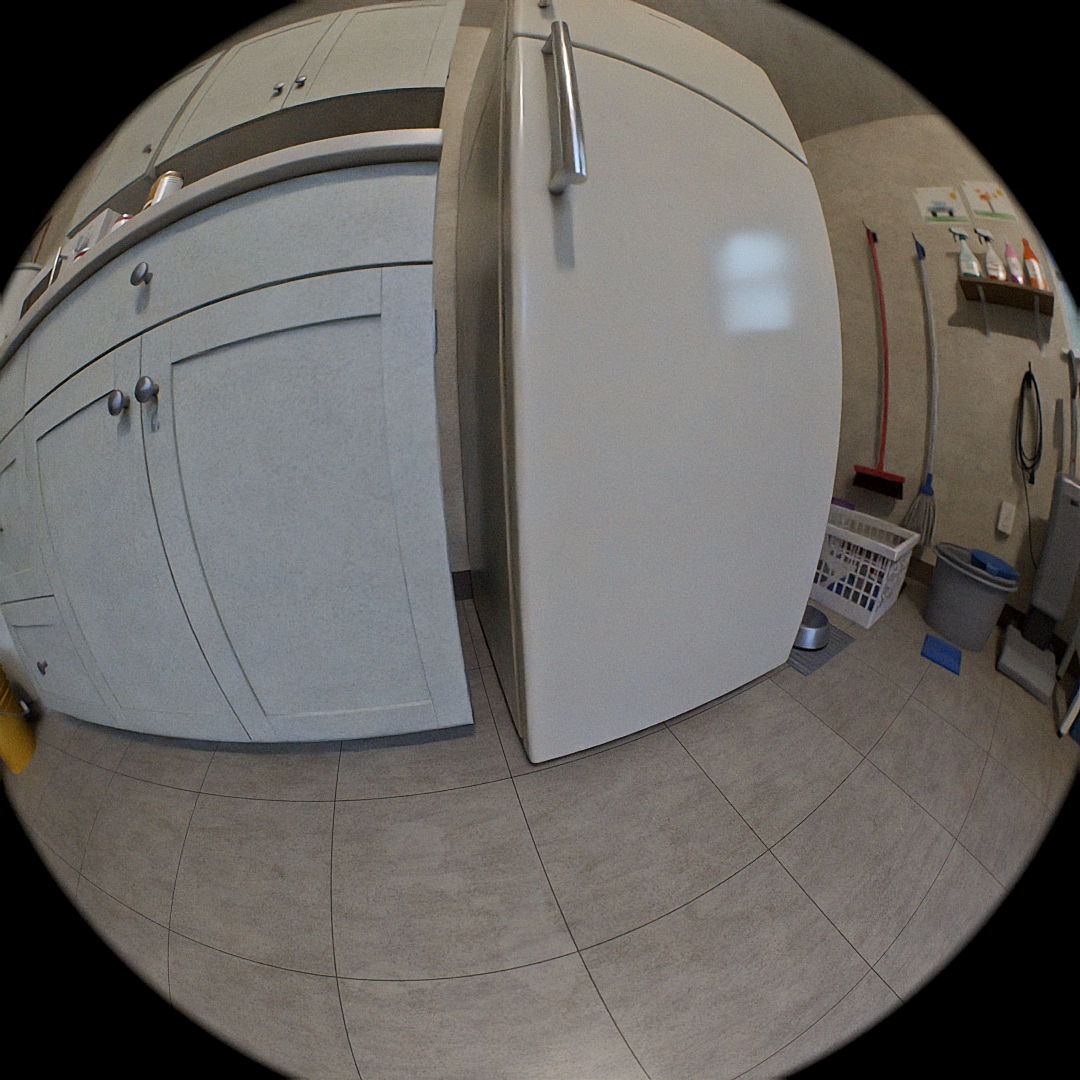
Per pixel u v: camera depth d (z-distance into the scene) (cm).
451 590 42.3
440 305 78.8
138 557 27.2
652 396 34.8
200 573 31.0
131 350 18.8
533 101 18.5
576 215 25.8
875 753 39.1
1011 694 26.5
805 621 82.7
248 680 37.5
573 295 28.9
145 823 20.6
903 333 80.4
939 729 35.3
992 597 43.0
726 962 16.8
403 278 29.2
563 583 38.7
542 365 30.5
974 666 44.2
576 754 54.5
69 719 25.5
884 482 105.5
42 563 16.6
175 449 25.9
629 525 39.0
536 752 47.4
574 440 33.9
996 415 46.6
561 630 40.8
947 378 66.3
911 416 90.1
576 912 28.1
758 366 37.8
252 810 35.0
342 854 33.0
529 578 37.4
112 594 26.0
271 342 27.3
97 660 25.8
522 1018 13.4
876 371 101.7
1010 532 46.7
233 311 23.7
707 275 31.7
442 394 87.2
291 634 38.0
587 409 33.2
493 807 44.5
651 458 37.1
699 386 36.1
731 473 41.5
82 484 20.1
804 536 51.9
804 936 15.6
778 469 44.4
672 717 55.6
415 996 14.8
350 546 37.4
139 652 29.7
